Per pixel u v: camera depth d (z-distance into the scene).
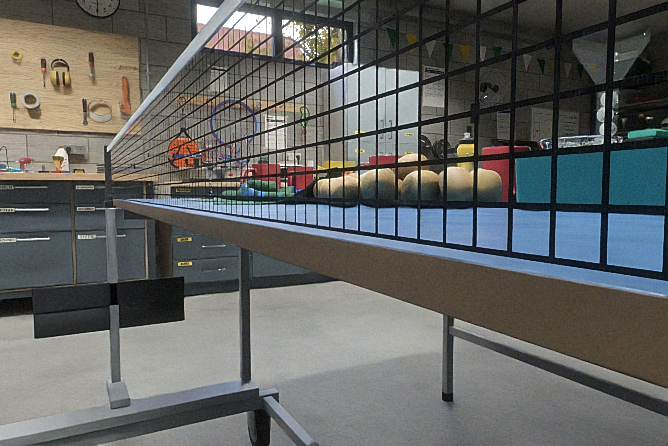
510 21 5.694
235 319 3.012
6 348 2.483
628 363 0.106
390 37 4.993
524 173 0.522
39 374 2.126
